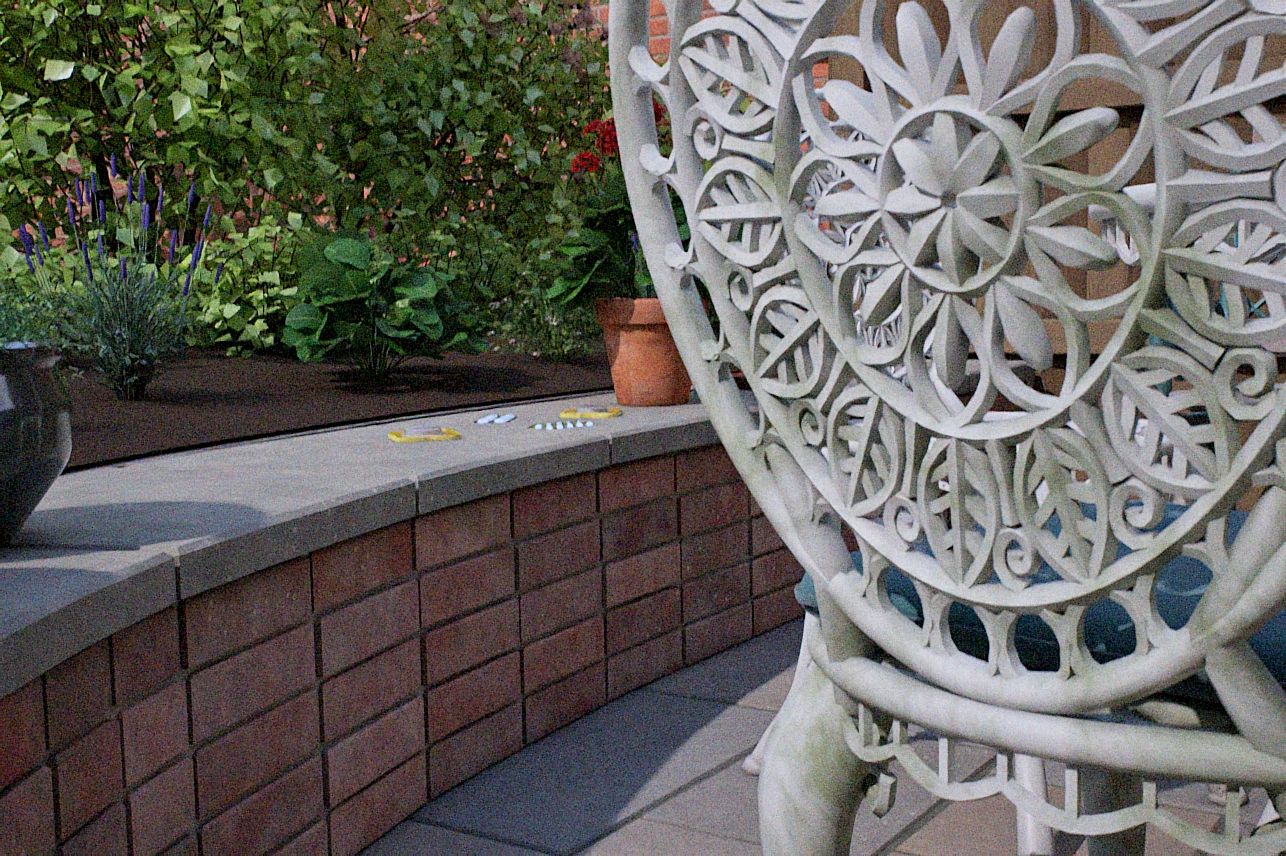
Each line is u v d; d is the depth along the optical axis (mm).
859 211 612
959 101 567
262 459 1858
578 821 1699
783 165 639
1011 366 3520
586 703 2107
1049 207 555
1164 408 547
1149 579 569
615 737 2009
